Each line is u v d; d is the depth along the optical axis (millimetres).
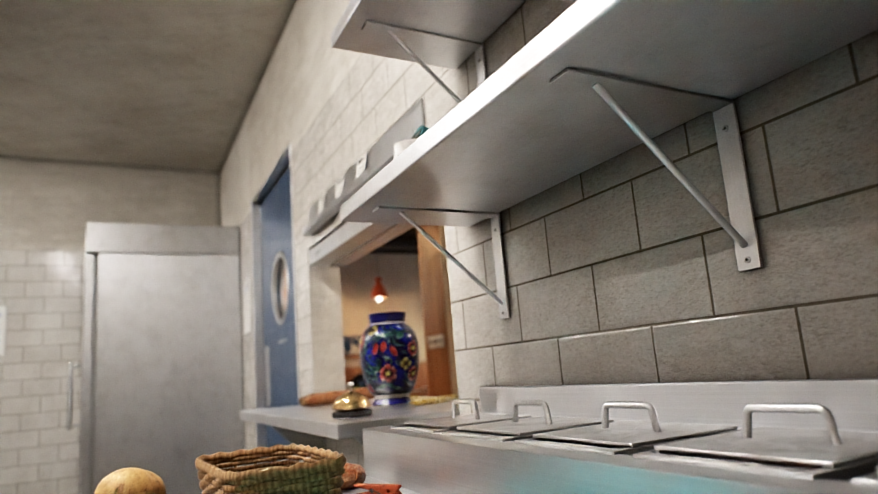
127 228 3411
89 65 2896
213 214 4398
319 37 2220
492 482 683
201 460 811
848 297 594
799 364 635
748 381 673
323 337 2286
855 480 376
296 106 2505
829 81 612
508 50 1124
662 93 661
